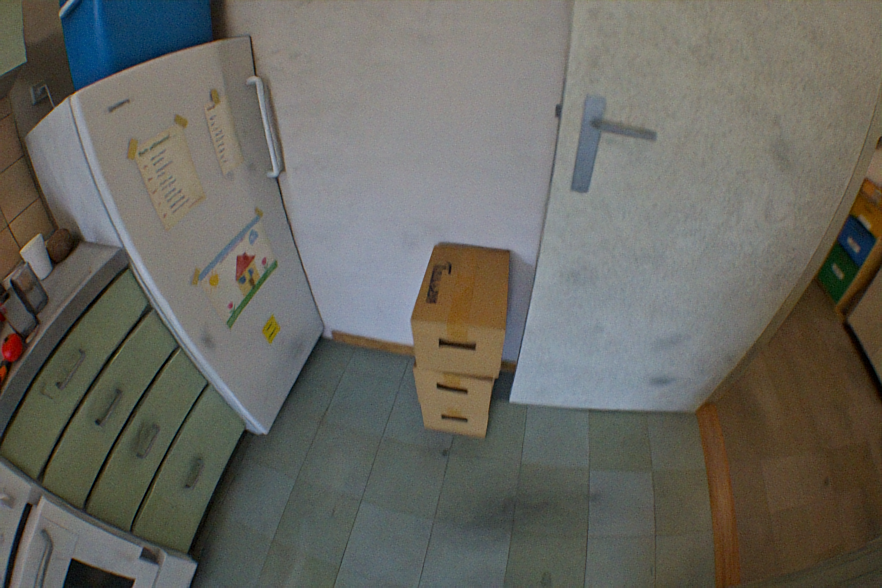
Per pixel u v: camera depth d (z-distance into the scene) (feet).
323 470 3.416
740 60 1.442
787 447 3.329
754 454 3.370
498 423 4.010
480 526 3.058
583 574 2.600
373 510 3.128
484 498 3.300
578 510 3.159
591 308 2.994
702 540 2.665
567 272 2.775
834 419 3.460
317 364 4.544
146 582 1.284
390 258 3.697
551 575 2.623
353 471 3.451
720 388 3.838
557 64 2.178
